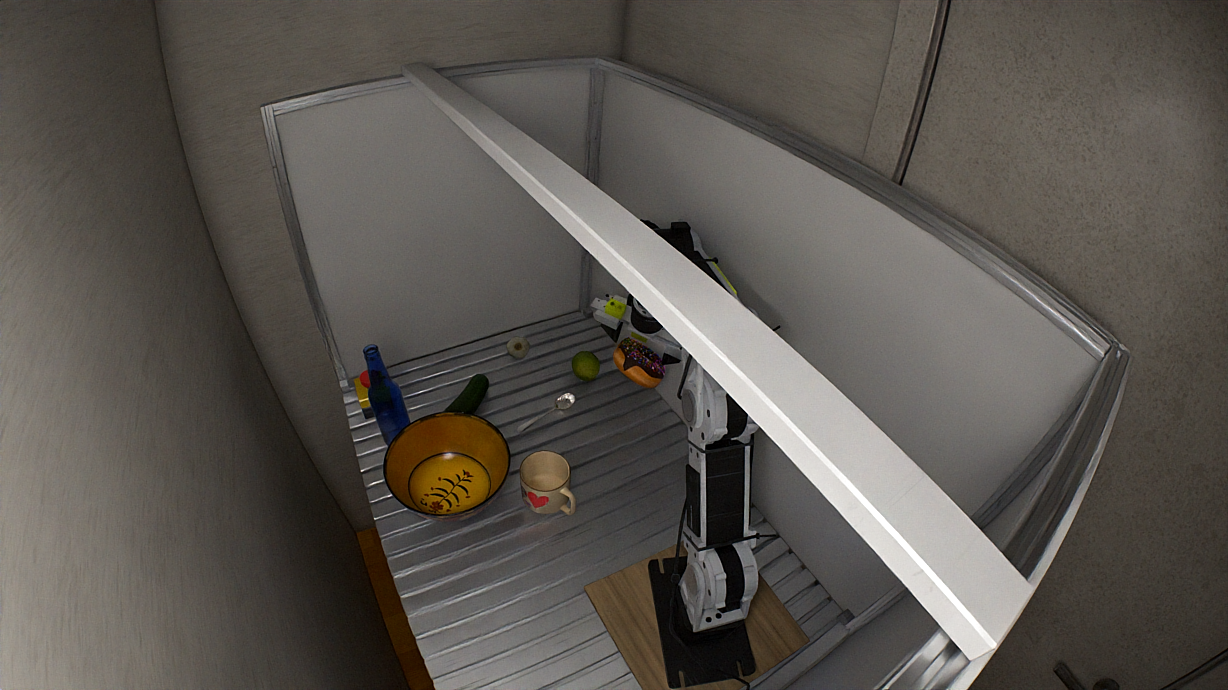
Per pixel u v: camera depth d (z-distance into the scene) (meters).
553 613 0.684
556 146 0.945
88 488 0.253
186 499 0.436
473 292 1.059
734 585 0.551
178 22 0.556
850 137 0.635
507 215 0.988
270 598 0.567
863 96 0.590
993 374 0.407
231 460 0.637
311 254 0.823
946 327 0.448
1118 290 0.352
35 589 0.148
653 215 0.880
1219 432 0.240
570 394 1.016
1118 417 0.371
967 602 0.126
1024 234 0.450
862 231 0.515
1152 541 0.320
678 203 0.807
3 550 0.132
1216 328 0.240
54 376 0.244
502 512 0.814
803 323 0.640
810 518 0.716
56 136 0.266
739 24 0.731
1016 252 0.466
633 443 0.952
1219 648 0.182
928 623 0.251
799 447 0.187
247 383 0.865
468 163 0.878
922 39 0.468
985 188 0.480
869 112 0.591
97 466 0.277
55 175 0.269
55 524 0.195
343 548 1.242
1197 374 0.268
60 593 0.171
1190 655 0.225
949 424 0.467
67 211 0.292
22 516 0.162
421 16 0.791
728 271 0.748
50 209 0.261
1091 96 0.317
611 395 1.034
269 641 0.490
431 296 1.012
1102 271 0.367
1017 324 0.372
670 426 0.983
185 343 0.577
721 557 0.569
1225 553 0.213
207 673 0.310
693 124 0.712
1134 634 0.323
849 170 0.484
